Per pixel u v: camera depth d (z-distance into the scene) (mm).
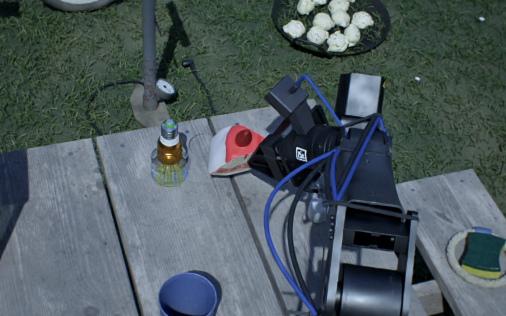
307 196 1309
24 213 1250
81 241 1222
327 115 2482
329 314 785
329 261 805
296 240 1250
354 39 2692
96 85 2505
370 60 2693
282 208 1289
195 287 1093
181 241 1233
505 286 1585
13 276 1175
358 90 1062
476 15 2867
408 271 786
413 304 1188
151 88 2389
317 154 1108
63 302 1152
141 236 1234
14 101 2450
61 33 2660
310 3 2765
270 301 1174
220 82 2559
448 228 1669
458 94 2599
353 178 890
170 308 1110
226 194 1300
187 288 1097
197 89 2544
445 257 1620
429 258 1623
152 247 1222
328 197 804
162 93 2398
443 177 1761
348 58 2687
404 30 2790
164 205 1277
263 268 1211
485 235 1622
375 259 1236
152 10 2186
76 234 1230
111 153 1341
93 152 1341
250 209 1284
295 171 918
